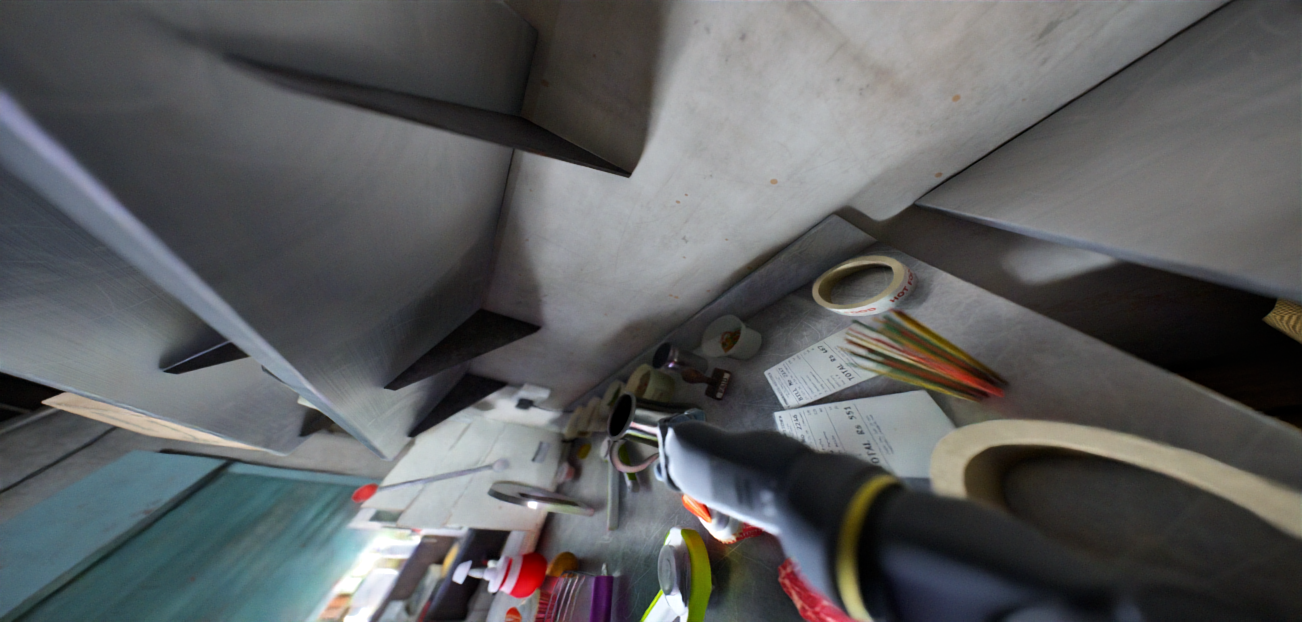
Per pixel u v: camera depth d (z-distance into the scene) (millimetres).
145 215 91
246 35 88
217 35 83
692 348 536
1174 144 157
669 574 261
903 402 209
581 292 448
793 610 196
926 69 208
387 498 582
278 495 1480
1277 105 136
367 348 255
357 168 146
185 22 77
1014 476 150
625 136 261
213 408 452
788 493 105
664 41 208
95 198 82
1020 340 177
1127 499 122
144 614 1104
